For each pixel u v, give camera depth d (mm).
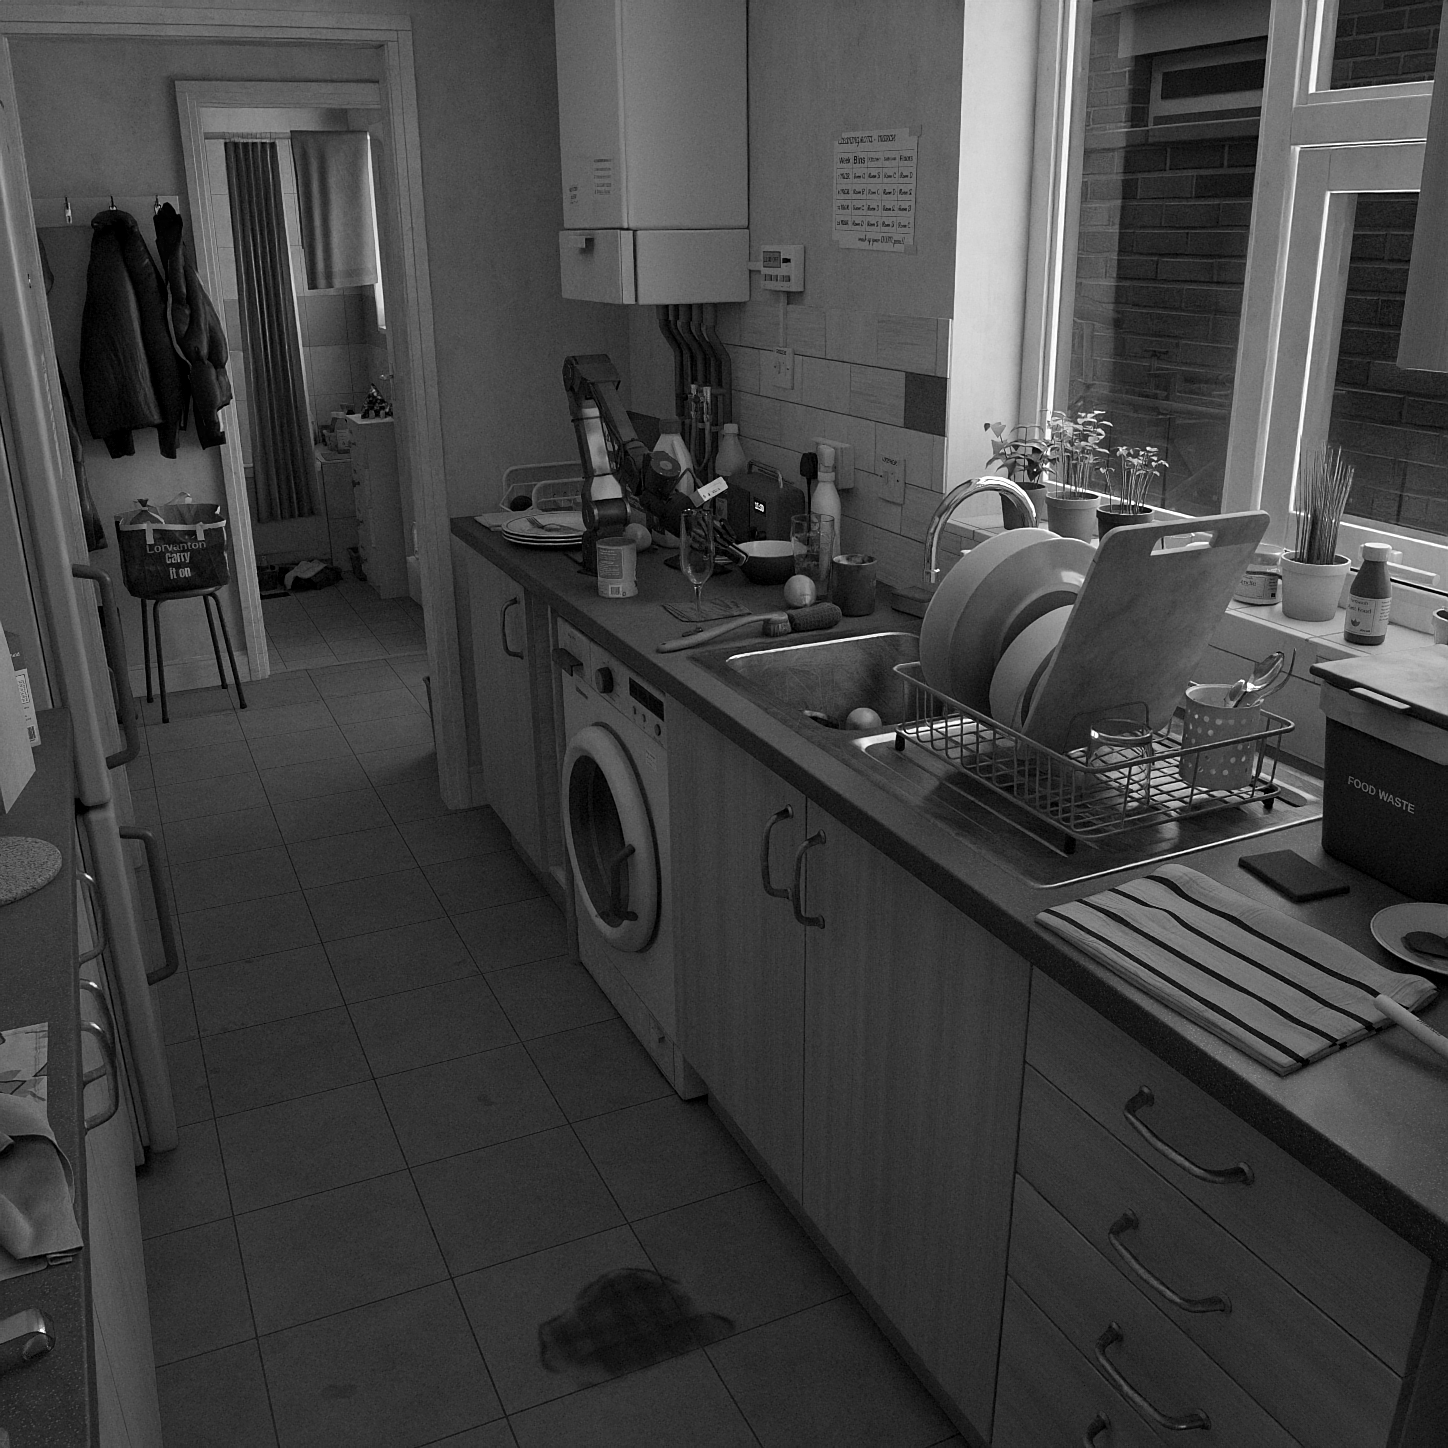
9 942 1341
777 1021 2052
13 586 1980
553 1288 2131
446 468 3611
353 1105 2589
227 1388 1938
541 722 3063
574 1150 2458
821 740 1843
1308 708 1749
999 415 2437
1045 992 1399
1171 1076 1236
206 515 4731
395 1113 2565
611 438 2721
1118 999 1239
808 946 1908
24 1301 880
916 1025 1660
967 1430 1835
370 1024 2857
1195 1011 1189
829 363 2731
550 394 3668
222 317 4655
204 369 4488
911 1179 1736
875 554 2687
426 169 3351
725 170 2895
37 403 1920
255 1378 1956
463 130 3359
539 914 3315
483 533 3157
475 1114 2561
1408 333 1186
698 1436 1859
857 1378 1953
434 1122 2538
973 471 2450
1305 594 1792
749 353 3047
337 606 6086
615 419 2586
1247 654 1831
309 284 6159
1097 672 1588
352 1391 1935
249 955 3135
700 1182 2371
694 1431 1867
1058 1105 1409
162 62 4332
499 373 3591
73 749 2092
